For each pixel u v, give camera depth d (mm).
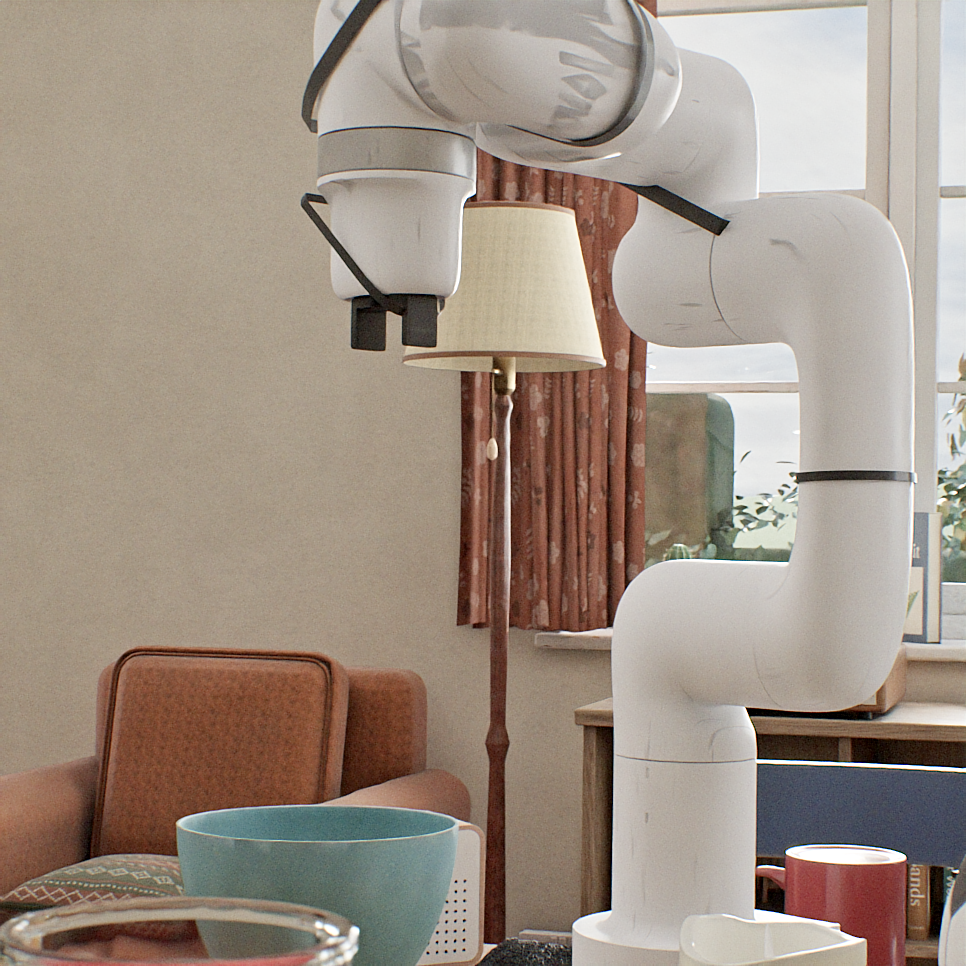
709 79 1128
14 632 4009
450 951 1467
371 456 3809
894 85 3736
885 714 3232
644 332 1170
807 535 1065
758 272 1092
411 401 3789
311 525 3839
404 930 1285
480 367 3548
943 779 1635
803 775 1663
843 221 1074
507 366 3373
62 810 3483
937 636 3539
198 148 3920
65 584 3980
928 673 3516
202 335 3910
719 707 1158
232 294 3894
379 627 3797
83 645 3967
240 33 3900
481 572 3659
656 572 1161
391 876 1267
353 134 980
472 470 3718
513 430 3683
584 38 984
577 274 3327
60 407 3991
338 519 3824
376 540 3802
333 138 988
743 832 1144
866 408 1064
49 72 4012
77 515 3976
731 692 1115
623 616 1160
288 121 3869
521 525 3663
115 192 3967
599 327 3623
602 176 1120
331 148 989
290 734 3468
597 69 991
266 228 3877
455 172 988
